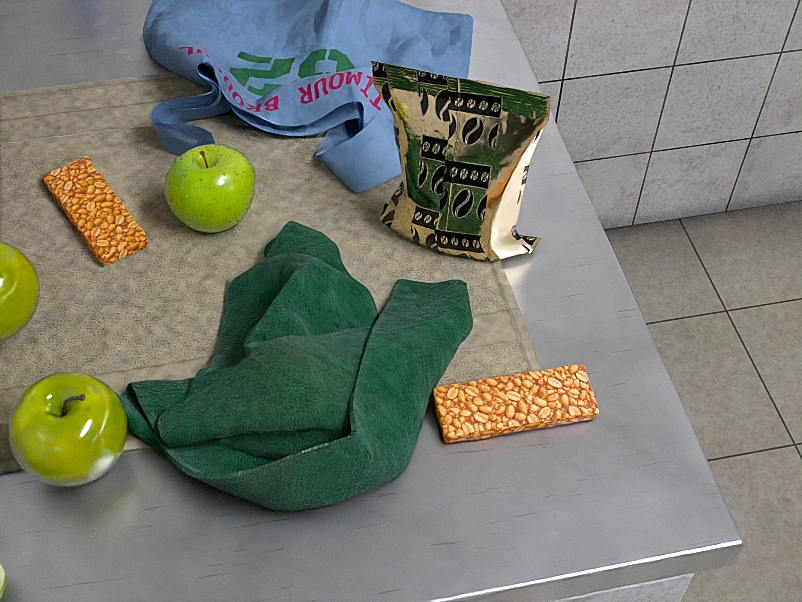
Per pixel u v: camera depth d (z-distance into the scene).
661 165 2.074
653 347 0.866
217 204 0.881
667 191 2.135
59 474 0.732
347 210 0.950
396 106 0.836
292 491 0.739
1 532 0.754
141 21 1.123
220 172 0.878
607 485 0.786
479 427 0.799
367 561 0.745
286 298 0.816
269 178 0.974
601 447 0.806
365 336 0.823
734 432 1.884
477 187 0.851
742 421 1.899
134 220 0.919
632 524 0.766
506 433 0.808
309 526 0.761
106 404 0.745
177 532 0.756
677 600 0.813
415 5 1.148
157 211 0.946
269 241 0.926
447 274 0.906
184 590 0.729
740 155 2.099
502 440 0.809
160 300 0.883
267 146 1.000
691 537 0.761
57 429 0.725
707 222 2.202
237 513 0.766
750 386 1.946
